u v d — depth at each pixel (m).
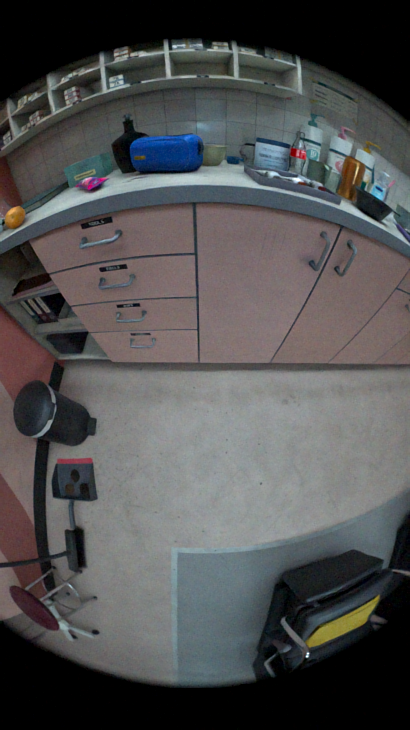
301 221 0.343
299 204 0.293
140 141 0.280
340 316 0.621
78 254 0.436
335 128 0.221
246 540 0.696
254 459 0.883
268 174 0.293
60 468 0.861
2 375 0.637
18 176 0.374
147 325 0.737
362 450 0.831
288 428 0.939
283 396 1.016
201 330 0.760
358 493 0.719
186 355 0.939
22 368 0.776
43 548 0.582
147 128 0.364
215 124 0.355
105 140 0.380
